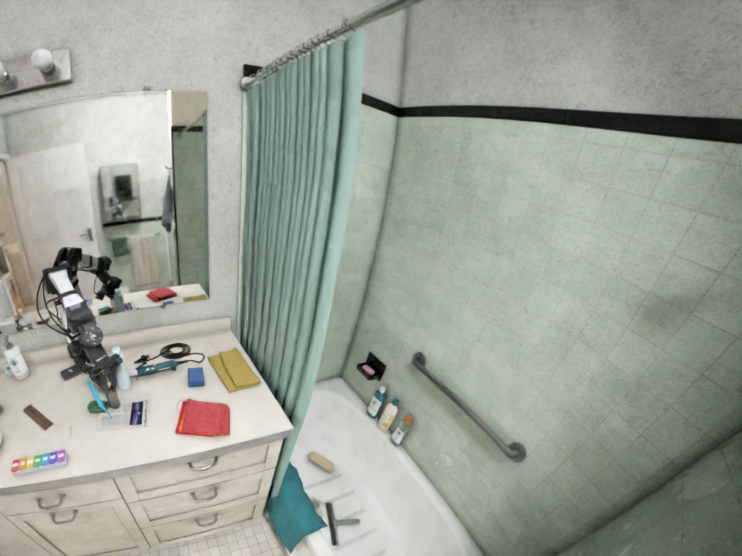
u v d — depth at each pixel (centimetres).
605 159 26.3
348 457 169.2
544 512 60.3
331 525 136.0
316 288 69.5
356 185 106.0
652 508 23.2
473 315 86.6
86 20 46.2
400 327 127.0
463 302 89.8
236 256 116.0
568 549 47.7
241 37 60.6
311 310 73.7
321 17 56.9
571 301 48.3
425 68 63.1
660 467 25.2
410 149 89.1
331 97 42.1
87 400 98.7
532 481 66.4
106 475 77.1
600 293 39.0
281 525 122.1
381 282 132.7
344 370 180.0
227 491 108.6
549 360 59.0
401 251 114.6
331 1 52.3
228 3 51.3
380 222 120.7
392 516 133.9
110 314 116.0
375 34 61.5
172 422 91.0
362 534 130.7
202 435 86.0
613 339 37.4
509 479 76.3
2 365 111.0
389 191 109.5
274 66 53.8
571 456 52.2
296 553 121.5
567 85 26.0
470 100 55.0
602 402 42.1
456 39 45.6
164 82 67.0
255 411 94.7
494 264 72.5
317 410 181.8
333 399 175.0
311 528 104.9
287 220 73.8
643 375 30.1
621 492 34.8
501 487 79.8
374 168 102.0
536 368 64.2
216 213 102.3
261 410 95.1
